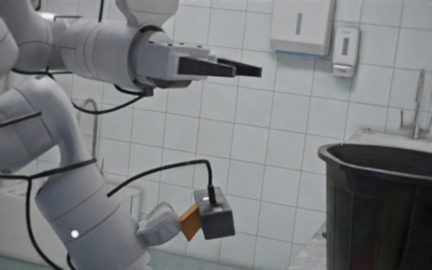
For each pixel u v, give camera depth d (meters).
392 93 3.690
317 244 1.709
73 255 0.718
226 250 4.086
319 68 3.789
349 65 3.649
